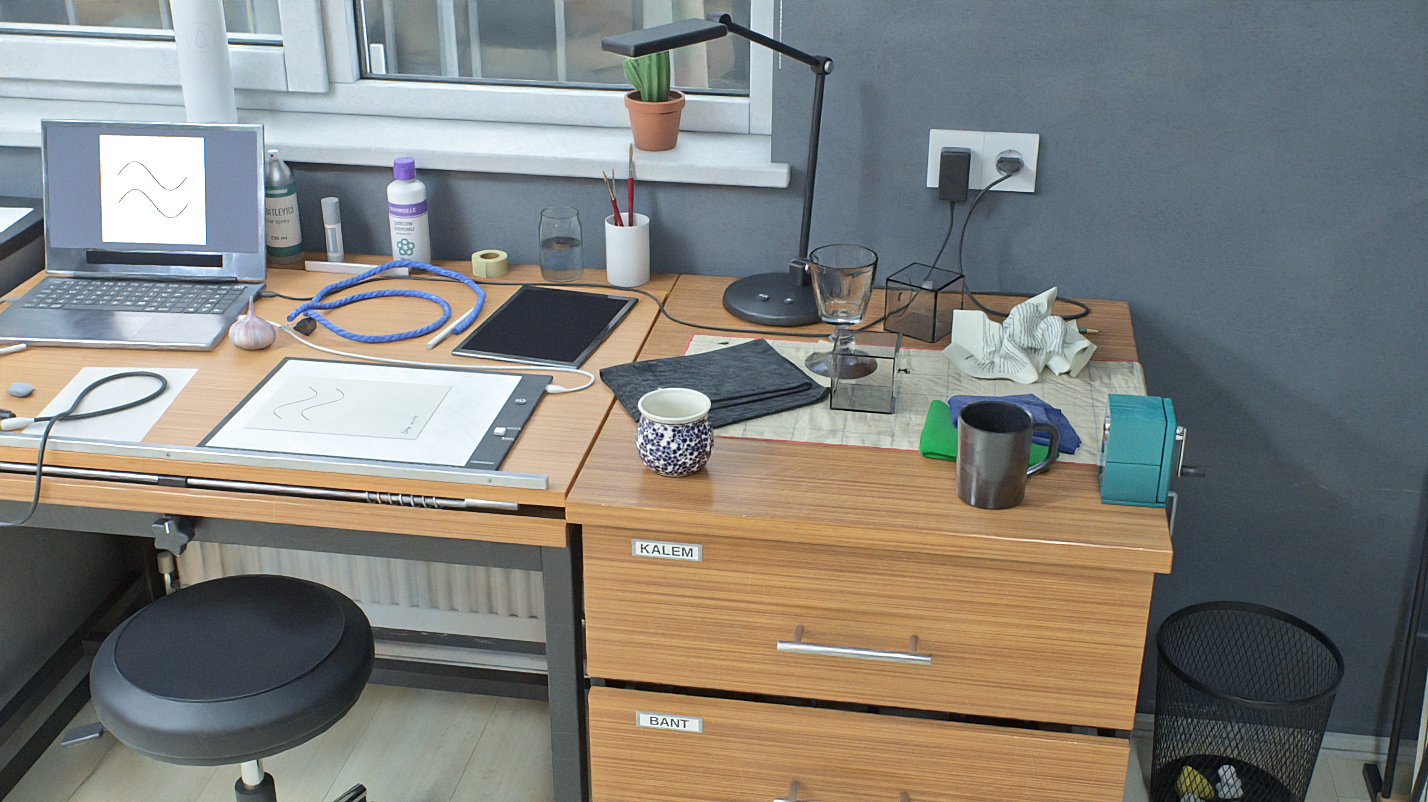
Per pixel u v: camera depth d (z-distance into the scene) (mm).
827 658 1810
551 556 1818
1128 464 1725
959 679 1794
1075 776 1825
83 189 2296
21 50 2538
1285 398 2332
